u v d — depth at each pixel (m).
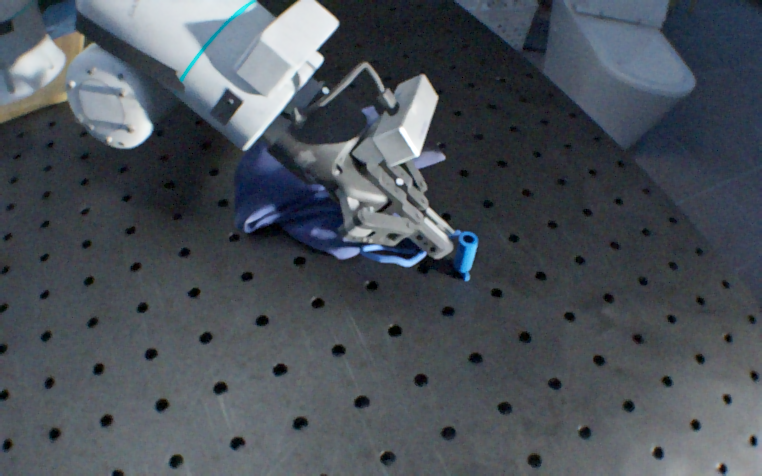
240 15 0.363
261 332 0.445
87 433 0.374
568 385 0.412
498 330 0.449
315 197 0.520
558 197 0.557
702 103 2.055
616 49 1.661
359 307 0.464
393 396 0.409
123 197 0.551
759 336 0.435
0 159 0.597
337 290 0.475
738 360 0.418
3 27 0.592
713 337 0.437
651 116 1.480
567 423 0.390
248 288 0.474
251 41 0.364
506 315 0.459
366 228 0.405
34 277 0.474
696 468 0.353
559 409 0.398
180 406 0.397
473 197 0.554
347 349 0.436
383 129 0.371
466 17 0.838
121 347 0.429
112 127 0.433
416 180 0.470
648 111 1.452
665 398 0.399
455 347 0.438
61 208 0.537
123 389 0.403
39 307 0.451
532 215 0.539
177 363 0.422
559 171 0.585
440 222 0.466
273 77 0.353
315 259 0.497
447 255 0.503
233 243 0.508
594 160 0.601
